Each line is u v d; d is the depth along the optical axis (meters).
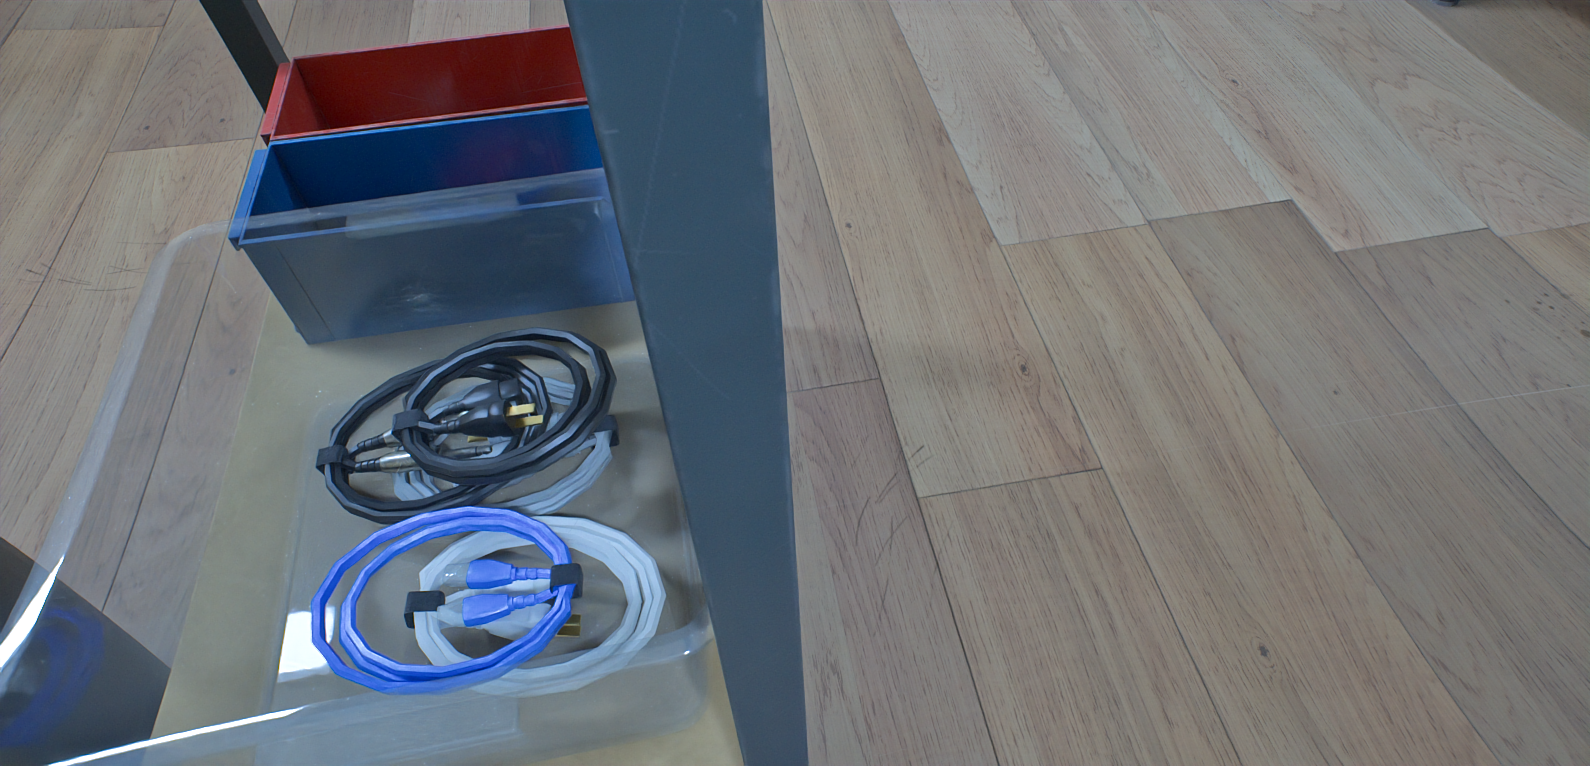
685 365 0.192
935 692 0.798
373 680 0.450
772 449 0.221
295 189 0.693
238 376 1.049
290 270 0.622
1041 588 0.855
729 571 0.263
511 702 0.508
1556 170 1.193
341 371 0.661
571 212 0.624
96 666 0.693
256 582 0.558
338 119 0.779
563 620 0.475
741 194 0.160
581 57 0.136
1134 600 0.845
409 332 0.683
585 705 0.505
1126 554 0.874
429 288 0.655
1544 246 1.111
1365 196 1.178
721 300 0.179
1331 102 1.302
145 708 0.743
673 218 0.161
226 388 1.038
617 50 0.136
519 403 0.580
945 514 0.907
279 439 0.625
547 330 0.583
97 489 0.959
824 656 0.821
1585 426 0.952
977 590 0.856
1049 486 0.923
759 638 0.301
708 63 0.140
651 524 0.574
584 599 0.544
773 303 0.182
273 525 0.583
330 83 0.754
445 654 0.477
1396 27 1.410
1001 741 0.771
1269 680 0.796
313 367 0.664
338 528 0.580
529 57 0.766
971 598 0.851
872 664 0.815
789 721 0.365
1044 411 0.982
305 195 0.701
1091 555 0.875
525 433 0.594
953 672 0.808
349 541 0.574
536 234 0.633
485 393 0.570
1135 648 0.817
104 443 0.996
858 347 1.046
